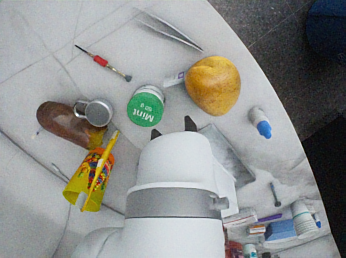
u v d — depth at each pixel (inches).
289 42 37.97
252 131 11.88
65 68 10.21
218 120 11.62
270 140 12.21
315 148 46.60
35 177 16.20
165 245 3.23
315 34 31.17
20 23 8.17
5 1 7.06
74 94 11.40
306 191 16.30
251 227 22.05
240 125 11.68
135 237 3.58
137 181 5.63
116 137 12.13
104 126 12.16
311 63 40.00
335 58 28.45
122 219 21.91
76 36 8.88
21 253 10.43
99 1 7.63
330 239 26.98
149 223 3.65
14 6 7.38
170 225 3.53
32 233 12.46
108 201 20.52
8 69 10.35
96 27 8.55
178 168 4.90
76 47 9.31
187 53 9.19
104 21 8.34
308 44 37.01
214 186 4.73
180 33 8.18
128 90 10.91
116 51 9.41
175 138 5.66
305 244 31.08
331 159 39.73
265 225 22.33
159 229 3.50
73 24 8.42
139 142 13.50
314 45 34.34
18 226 11.78
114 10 7.95
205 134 11.68
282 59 41.21
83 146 11.32
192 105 11.14
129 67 9.97
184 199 3.97
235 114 11.20
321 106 47.57
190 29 8.37
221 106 8.40
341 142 39.54
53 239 13.73
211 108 8.65
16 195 13.36
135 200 4.30
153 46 9.11
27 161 16.37
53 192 17.00
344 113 46.18
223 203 4.23
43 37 8.87
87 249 3.72
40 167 17.36
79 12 7.99
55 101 11.91
